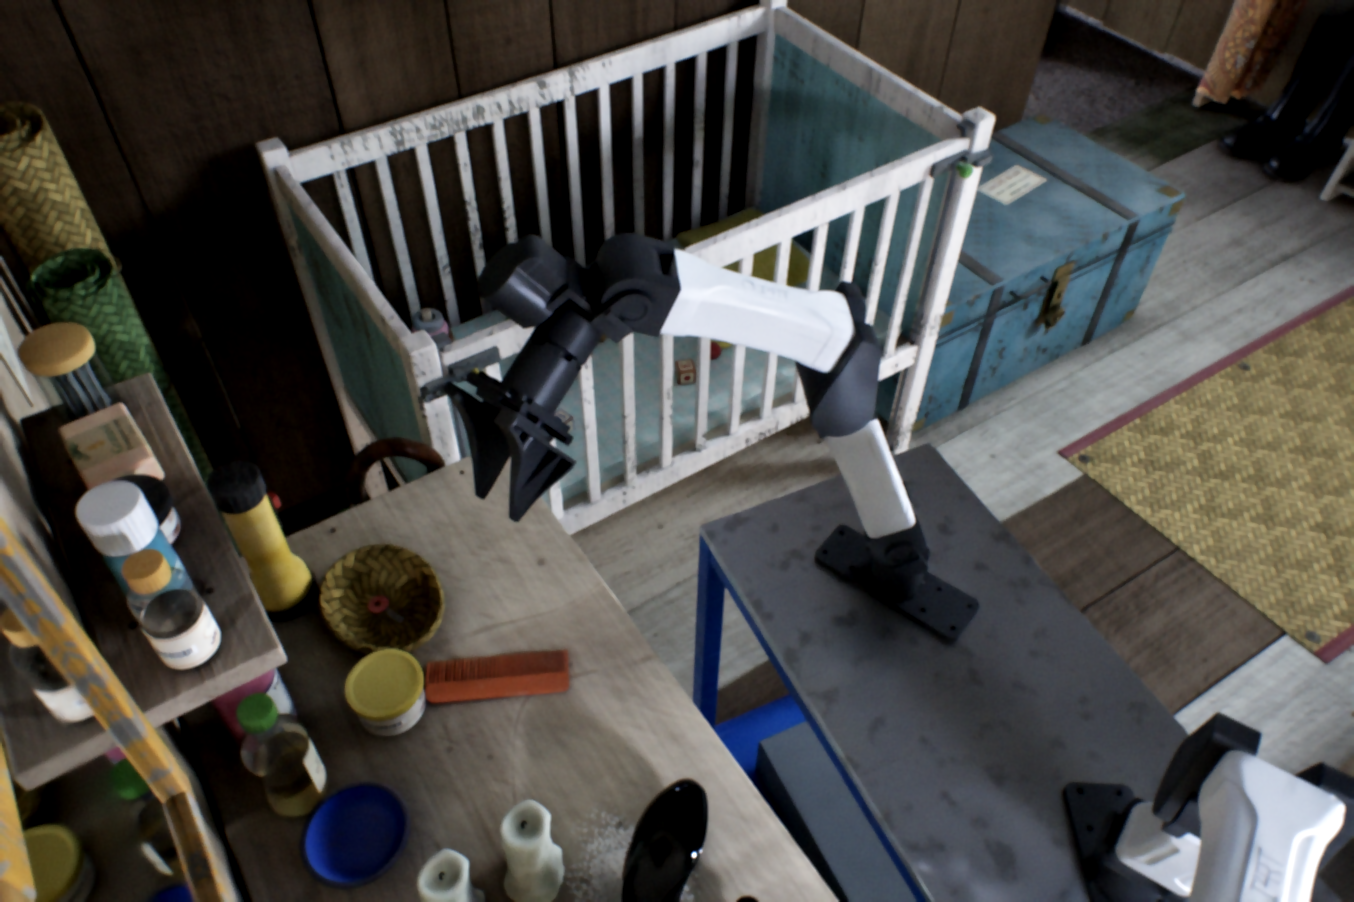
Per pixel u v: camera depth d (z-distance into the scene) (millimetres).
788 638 1279
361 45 1826
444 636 1212
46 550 855
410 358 1452
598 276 944
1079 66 3788
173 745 1037
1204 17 3621
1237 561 2317
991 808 1137
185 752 1096
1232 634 2196
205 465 1755
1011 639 1278
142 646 839
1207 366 2737
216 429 2153
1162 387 2687
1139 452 2534
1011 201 2568
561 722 1137
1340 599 2250
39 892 364
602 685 1167
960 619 1286
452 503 1347
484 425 985
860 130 2129
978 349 2486
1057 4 3715
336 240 1666
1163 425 2593
